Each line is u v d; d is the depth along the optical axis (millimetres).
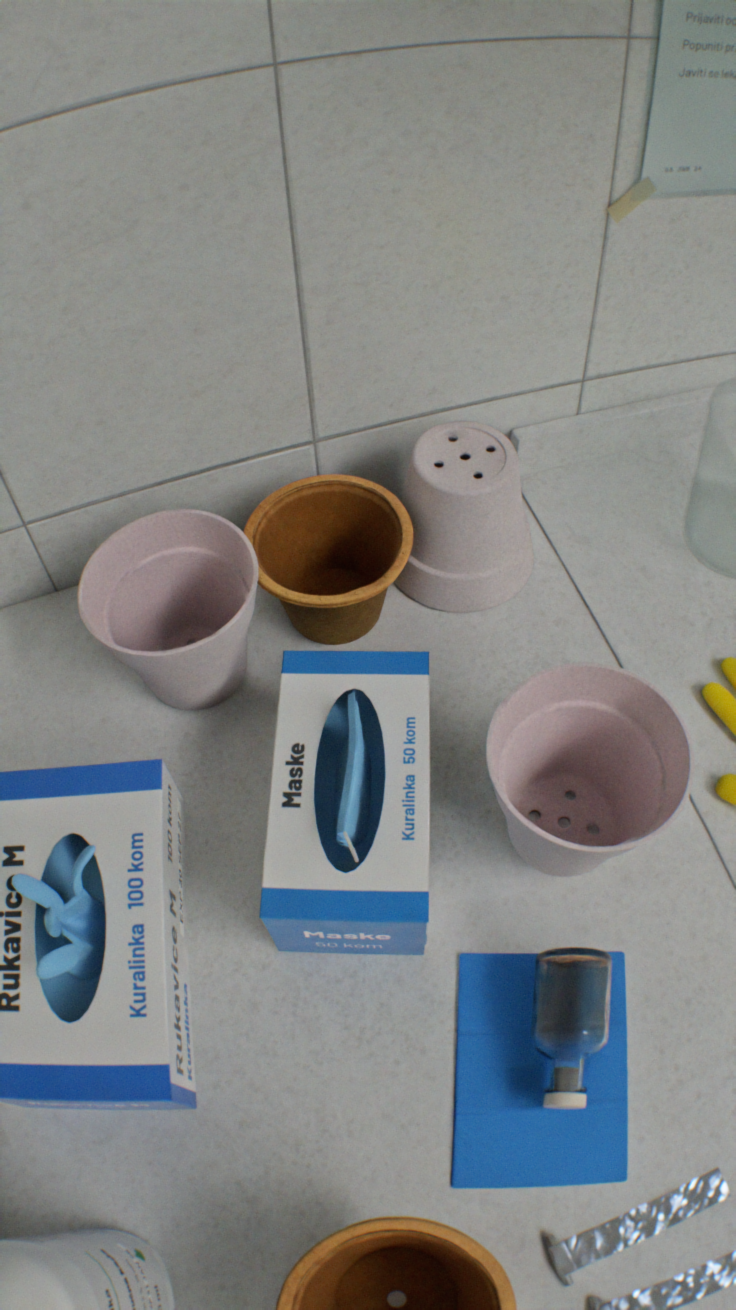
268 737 668
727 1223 440
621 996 539
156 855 542
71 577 753
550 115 531
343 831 507
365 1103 510
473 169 554
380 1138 496
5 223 478
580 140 553
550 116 531
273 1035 538
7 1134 493
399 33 455
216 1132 500
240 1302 430
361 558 737
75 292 538
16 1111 503
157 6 397
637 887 586
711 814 613
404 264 606
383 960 567
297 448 722
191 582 688
